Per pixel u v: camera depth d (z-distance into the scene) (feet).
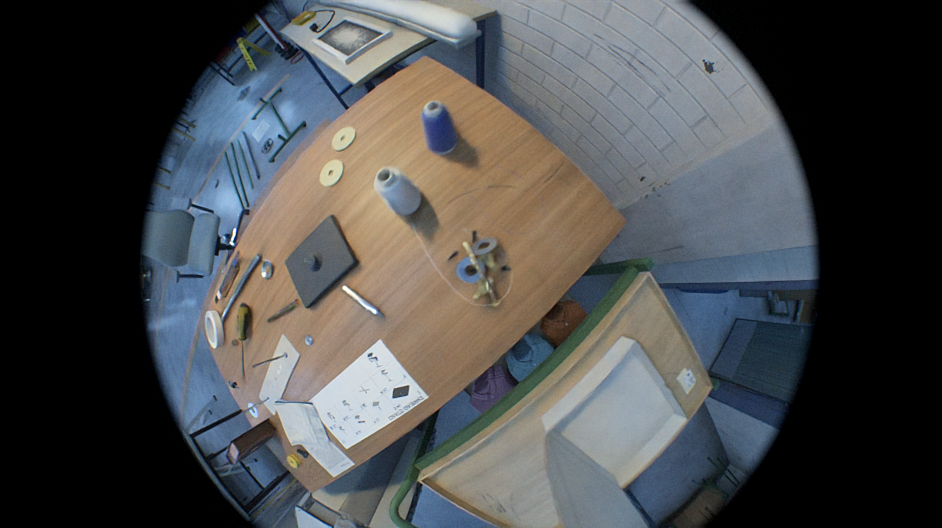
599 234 1.312
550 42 1.607
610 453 1.332
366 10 1.394
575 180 1.333
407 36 1.475
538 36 1.624
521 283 1.295
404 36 1.476
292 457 1.160
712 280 2.079
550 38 1.558
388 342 1.274
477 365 1.267
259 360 1.257
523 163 1.340
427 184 1.332
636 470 1.178
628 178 2.409
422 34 1.475
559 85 2.078
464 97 1.375
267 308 1.284
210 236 2.614
